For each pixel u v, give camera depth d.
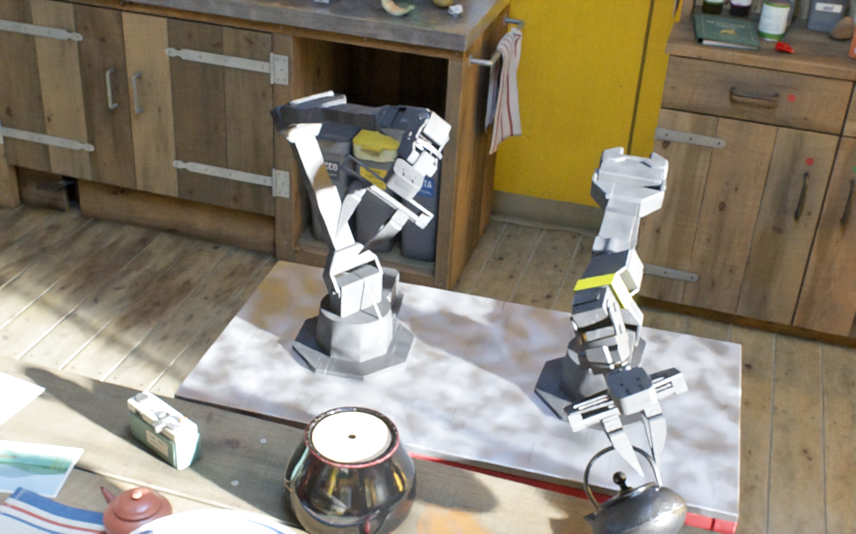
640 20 3.527
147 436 1.598
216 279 3.514
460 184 3.352
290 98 3.312
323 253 3.550
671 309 3.478
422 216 1.594
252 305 2.024
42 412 1.674
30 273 3.491
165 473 1.567
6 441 1.611
